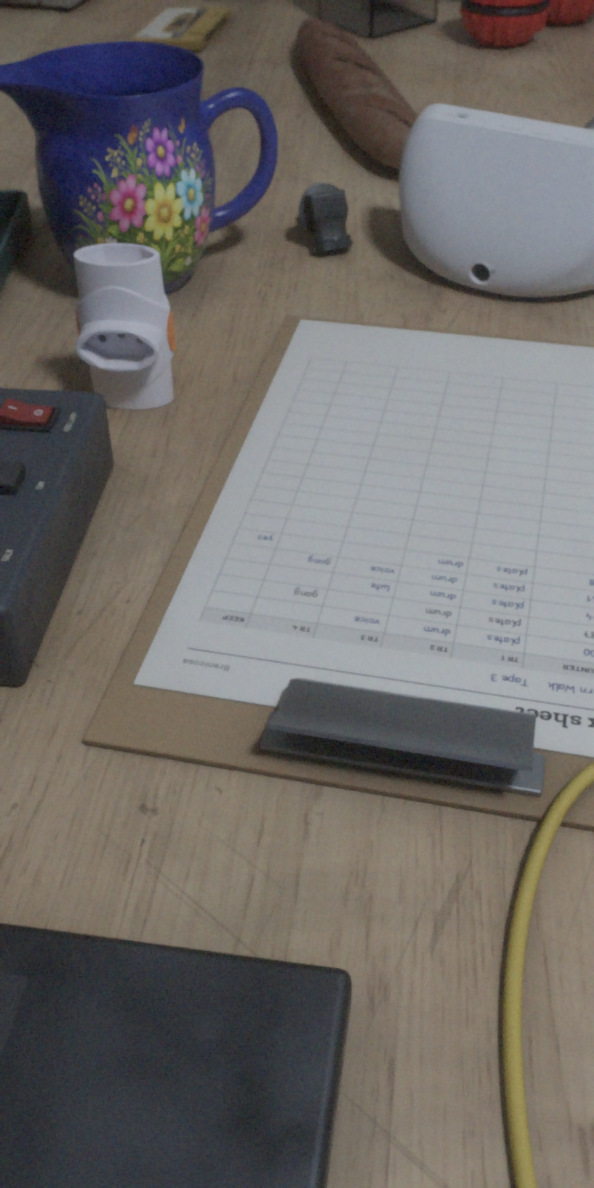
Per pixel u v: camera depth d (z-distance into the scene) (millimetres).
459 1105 328
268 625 470
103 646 469
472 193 662
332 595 483
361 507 527
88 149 613
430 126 680
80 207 631
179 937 370
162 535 522
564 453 555
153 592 488
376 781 411
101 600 490
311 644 462
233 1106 310
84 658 465
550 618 470
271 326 660
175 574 496
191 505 538
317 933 370
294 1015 329
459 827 400
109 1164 300
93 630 476
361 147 828
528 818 400
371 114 819
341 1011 331
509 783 405
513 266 657
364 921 373
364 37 1046
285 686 445
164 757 424
